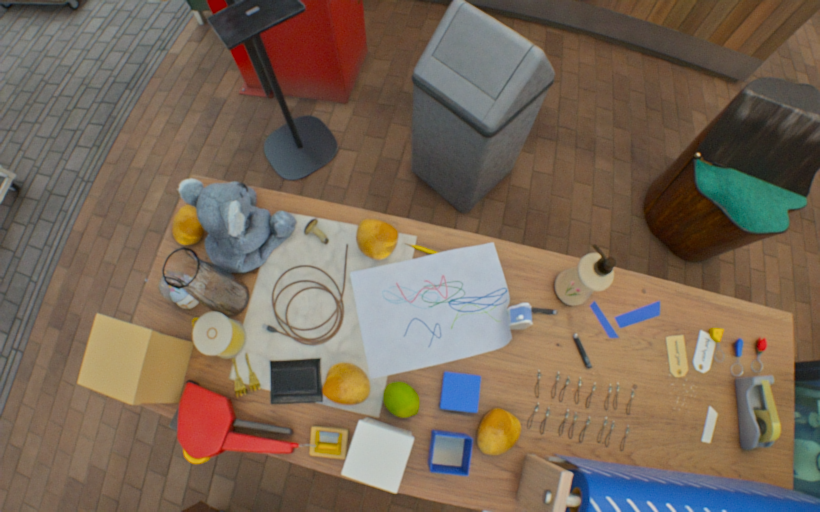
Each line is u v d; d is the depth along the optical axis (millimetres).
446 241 805
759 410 643
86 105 2083
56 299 1702
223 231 670
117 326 603
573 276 698
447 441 688
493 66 1108
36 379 1577
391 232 748
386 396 673
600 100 2009
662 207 1616
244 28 1036
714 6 1680
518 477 667
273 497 1446
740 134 1244
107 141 1988
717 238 1417
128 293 1709
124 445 1496
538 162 1885
